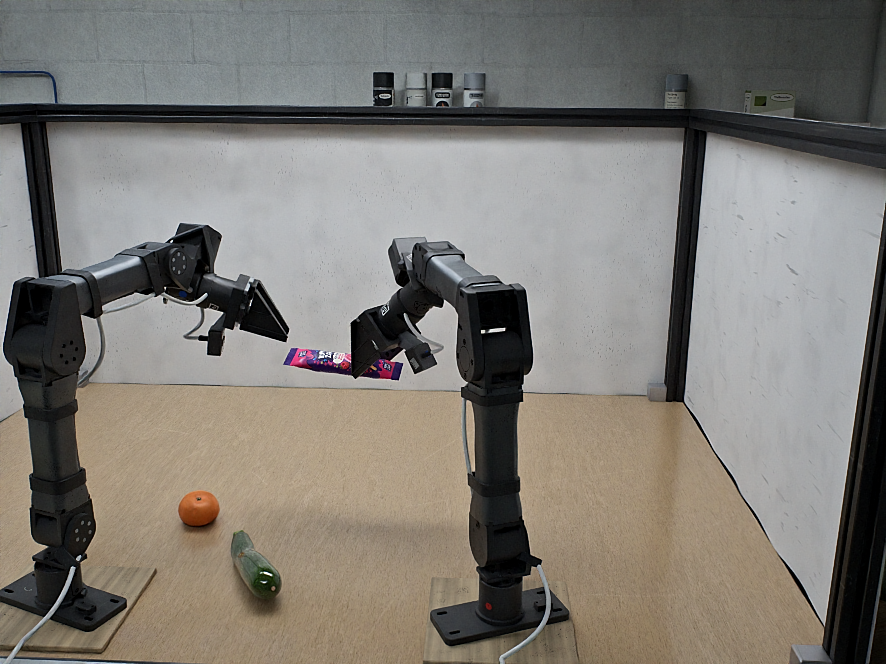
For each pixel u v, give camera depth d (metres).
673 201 2.044
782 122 1.343
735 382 1.716
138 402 2.102
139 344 2.204
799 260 1.385
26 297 1.210
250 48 2.744
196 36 2.738
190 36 2.738
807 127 1.239
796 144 1.281
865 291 1.147
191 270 1.405
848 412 1.190
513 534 1.212
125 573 1.355
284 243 2.118
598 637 1.220
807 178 1.359
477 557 1.231
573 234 2.079
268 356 2.200
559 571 1.385
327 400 2.124
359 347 1.478
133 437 1.895
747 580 1.364
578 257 2.093
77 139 2.075
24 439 1.880
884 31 2.650
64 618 1.224
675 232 2.063
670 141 2.009
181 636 1.216
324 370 1.506
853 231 1.187
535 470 1.747
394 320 1.439
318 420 1.998
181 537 1.480
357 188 2.074
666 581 1.359
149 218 2.117
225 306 1.449
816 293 1.303
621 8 2.687
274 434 1.917
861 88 2.734
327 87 2.770
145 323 2.187
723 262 1.822
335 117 1.991
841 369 1.219
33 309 1.204
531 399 2.141
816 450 1.304
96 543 1.459
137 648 1.190
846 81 2.729
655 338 2.135
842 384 1.214
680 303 2.064
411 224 2.088
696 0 2.676
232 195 2.093
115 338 2.208
